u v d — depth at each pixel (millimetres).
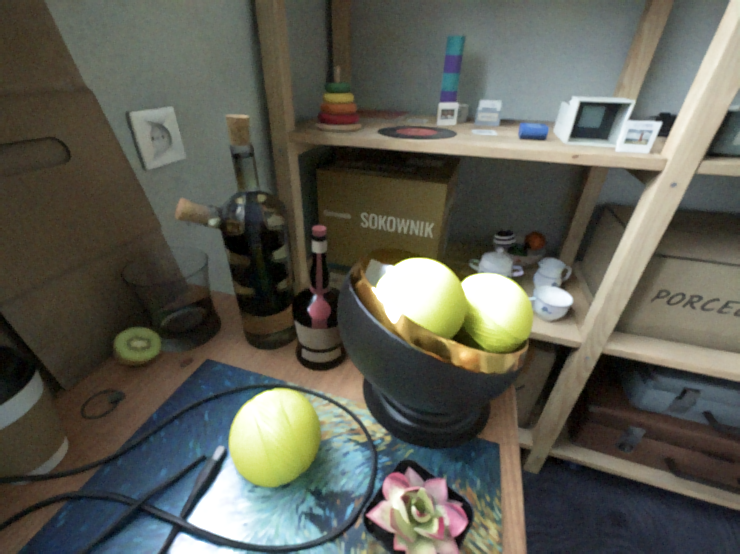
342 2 909
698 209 933
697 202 926
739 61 475
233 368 384
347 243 936
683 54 796
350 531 251
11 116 326
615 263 676
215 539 241
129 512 253
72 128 374
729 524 913
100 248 394
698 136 527
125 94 461
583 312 854
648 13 739
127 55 455
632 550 862
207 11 566
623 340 767
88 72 414
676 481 891
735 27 460
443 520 201
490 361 235
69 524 253
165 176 544
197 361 396
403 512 203
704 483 833
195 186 607
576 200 989
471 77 951
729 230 783
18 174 334
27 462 266
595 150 606
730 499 855
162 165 524
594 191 938
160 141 520
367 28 973
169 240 573
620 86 816
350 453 301
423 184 782
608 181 968
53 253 351
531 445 973
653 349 744
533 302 821
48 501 264
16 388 244
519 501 272
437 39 933
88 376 376
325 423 326
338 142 717
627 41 815
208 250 667
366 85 1047
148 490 274
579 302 890
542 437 941
